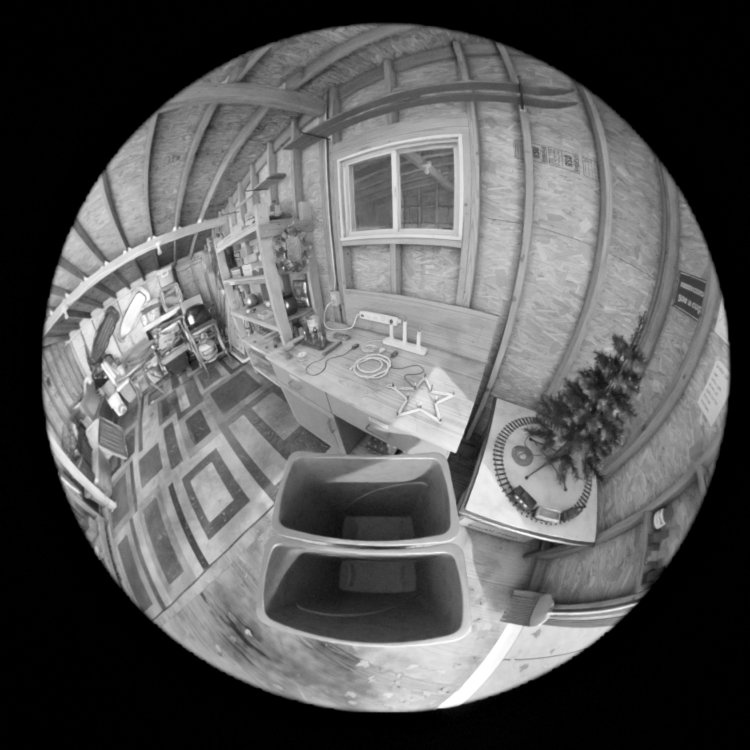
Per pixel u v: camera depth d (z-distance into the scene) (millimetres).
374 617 300
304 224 1133
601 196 309
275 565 310
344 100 516
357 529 934
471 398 866
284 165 1048
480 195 670
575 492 536
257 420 1742
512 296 857
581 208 432
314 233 1344
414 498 782
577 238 533
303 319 2029
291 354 1174
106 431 778
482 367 1055
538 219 606
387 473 635
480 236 822
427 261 1056
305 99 398
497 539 866
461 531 962
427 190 3096
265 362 1949
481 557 790
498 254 824
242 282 1341
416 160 1580
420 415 802
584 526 390
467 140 480
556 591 330
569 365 797
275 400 1982
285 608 234
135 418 1463
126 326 1680
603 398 361
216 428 1607
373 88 406
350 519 964
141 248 915
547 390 1001
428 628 200
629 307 486
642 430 363
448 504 449
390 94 318
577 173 328
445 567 366
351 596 523
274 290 1173
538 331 901
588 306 612
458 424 752
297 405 1363
